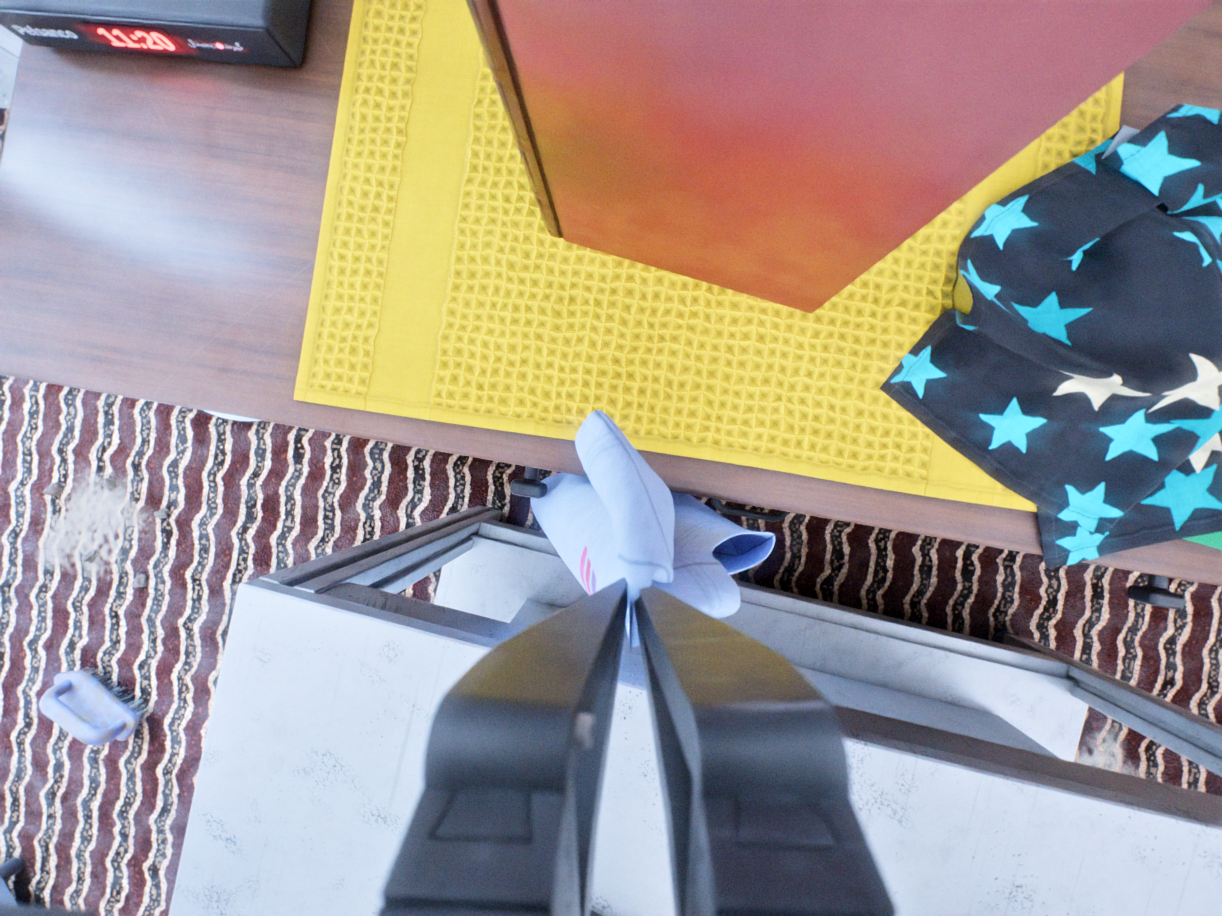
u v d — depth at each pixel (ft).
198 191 0.979
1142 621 2.553
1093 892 0.923
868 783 0.939
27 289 0.994
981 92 0.384
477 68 0.948
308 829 0.981
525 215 0.945
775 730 0.209
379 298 0.956
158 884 2.757
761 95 0.455
